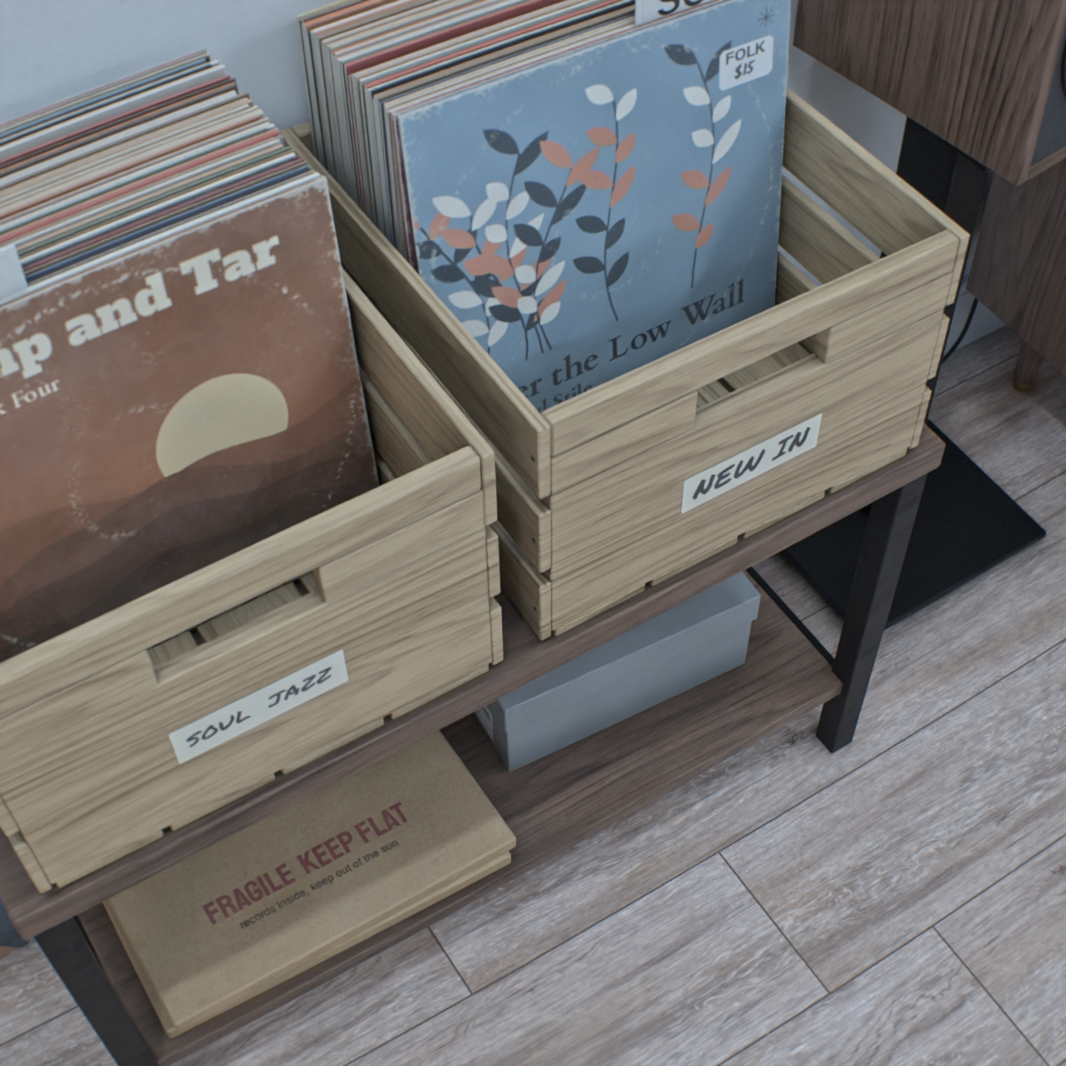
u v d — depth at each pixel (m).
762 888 1.473
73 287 0.878
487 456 0.923
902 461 1.212
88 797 0.935
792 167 1.185
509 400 0.954
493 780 1.416
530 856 1.367
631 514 1.054
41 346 0.891
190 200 0.919
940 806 1.526
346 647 0.977
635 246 1.152
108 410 0.946
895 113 1.559
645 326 1.213
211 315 0.945
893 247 1.118
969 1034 1.374
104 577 1.028
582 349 1.190
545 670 1.117
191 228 0.900
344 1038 1.381
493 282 1.098
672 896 1.469
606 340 1.199
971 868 1.482
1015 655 1.639
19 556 0.977
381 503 0.901
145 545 1.031
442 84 0.991
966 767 1.554
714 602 1.404
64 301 0.881
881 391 1.127
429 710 1.071
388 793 1.372
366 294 1.129
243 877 1.320
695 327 1.246
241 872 1.323
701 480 1.072
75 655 0.841
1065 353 1.654
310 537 0.886
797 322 1.006
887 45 1.224
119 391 0.942
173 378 0.959
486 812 1.359
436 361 1.040
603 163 1.083
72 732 0.884
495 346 1.138
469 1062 1.366
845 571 1.685
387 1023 1.390
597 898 1.469
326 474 1.082
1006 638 1.654
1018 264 1.659
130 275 0.895
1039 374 1.906
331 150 1.099
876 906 1.458
